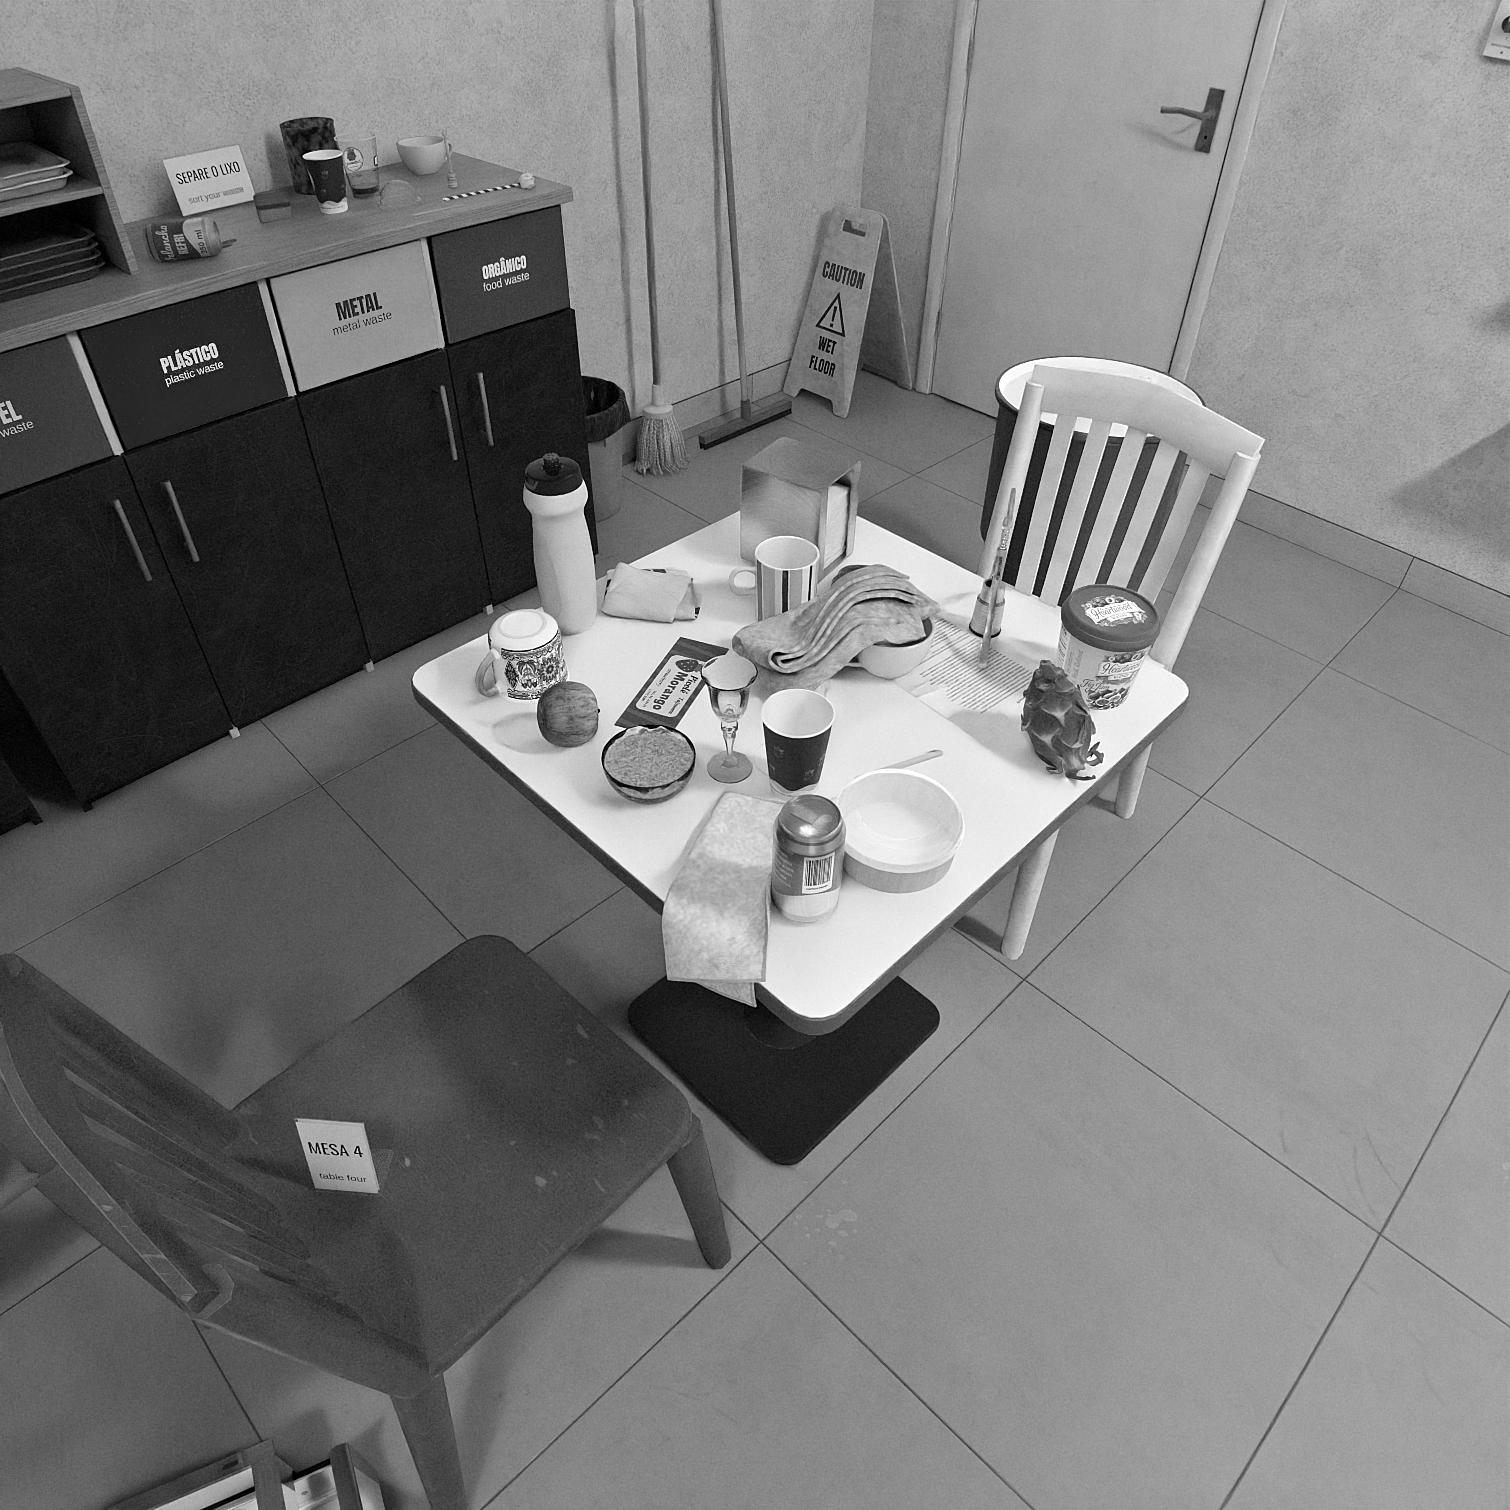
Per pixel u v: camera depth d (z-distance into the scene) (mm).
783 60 2944
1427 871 2036
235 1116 1168
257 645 2188
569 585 1269
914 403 3594
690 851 1046
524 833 2084
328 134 2069
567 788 1129
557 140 2584
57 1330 1374
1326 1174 1573
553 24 2418
